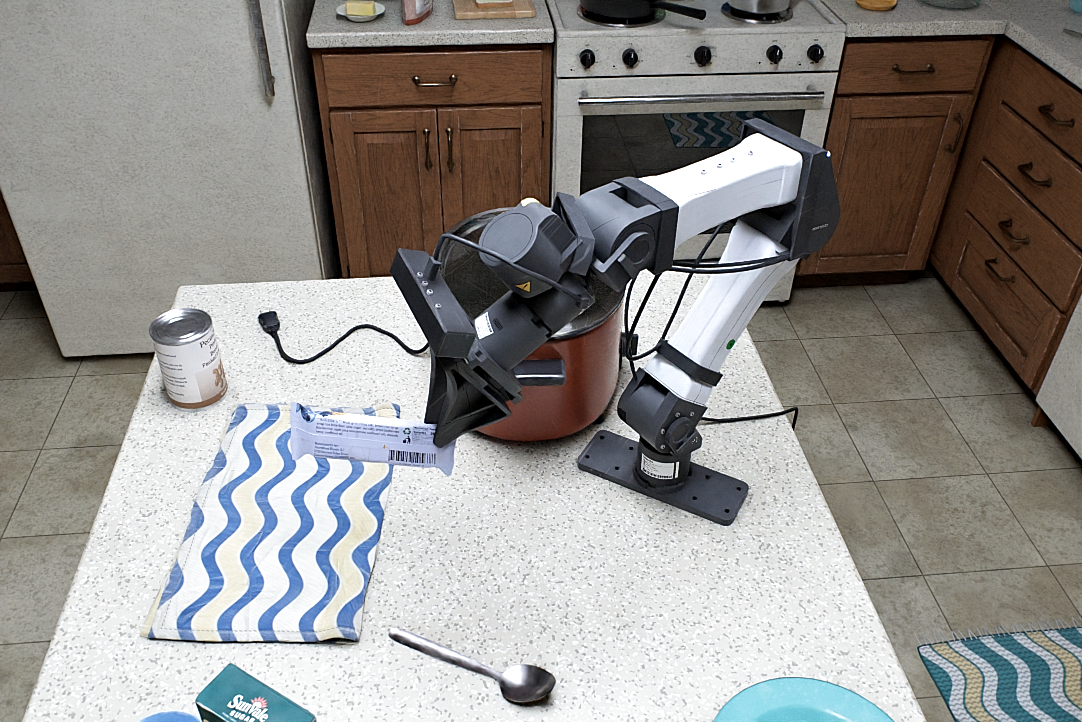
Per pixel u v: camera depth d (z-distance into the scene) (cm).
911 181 282.6
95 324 266.4
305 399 125.5
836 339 292.1
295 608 98.6
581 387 114.5
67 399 264.1
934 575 220.0
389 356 133.1
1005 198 262.2
